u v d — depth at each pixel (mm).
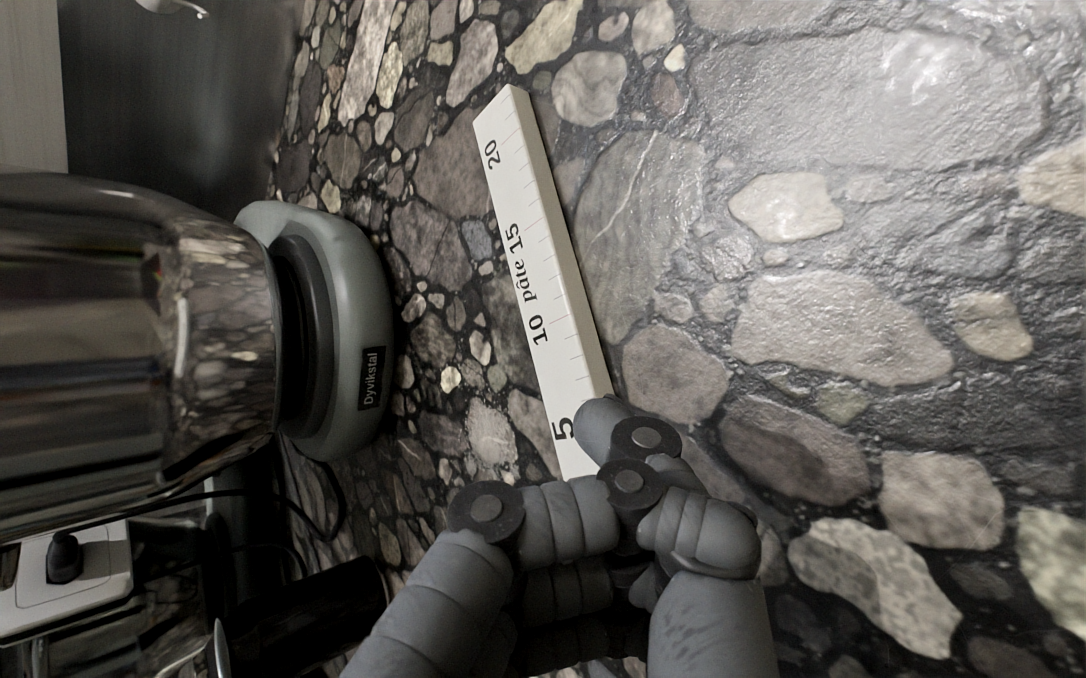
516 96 247
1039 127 122
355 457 448
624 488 110
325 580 383
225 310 293
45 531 272
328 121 458
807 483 166
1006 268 128
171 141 520
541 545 103
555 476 256
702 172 188
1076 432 120
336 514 489
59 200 258
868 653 155
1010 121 126
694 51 189
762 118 171
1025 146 124
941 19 135
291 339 340
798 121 163
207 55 480
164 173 540
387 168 377
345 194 437
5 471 228
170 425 271
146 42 449
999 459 131
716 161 184
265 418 330
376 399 360
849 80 152
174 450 280
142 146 510
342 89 432
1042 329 124
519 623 116
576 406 221
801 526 168
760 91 171
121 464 263
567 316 222
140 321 255
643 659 129
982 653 135
